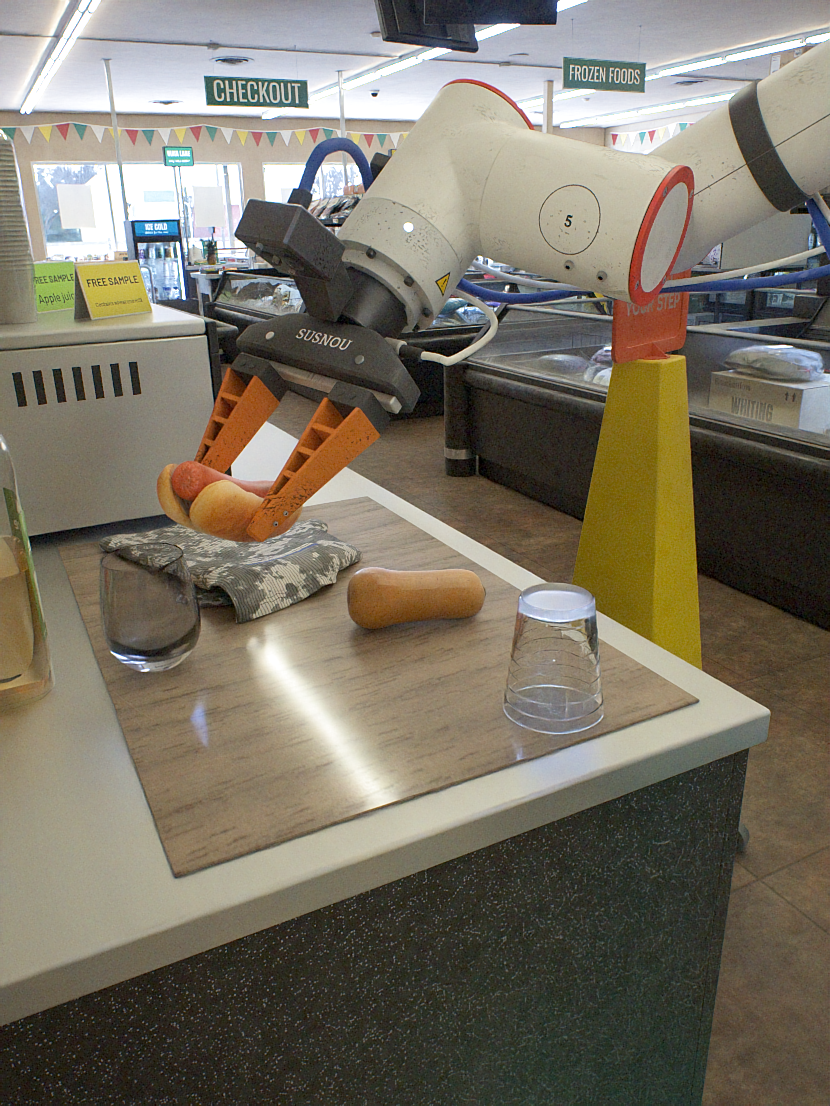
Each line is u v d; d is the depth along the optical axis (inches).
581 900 26.36
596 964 27.72
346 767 24.38
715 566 127.45
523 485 169.98
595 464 61.16
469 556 39.90
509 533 149.07
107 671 30.08
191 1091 21.67
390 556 39.87
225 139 616.90
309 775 24.07
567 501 157.78
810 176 20.57
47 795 23.64
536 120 687.20
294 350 20.49
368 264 20.08
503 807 22.80
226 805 22.90
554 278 20.93
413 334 228.73
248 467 55.84
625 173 18.84
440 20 189.33
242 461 57.32
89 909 19.59
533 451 160.53
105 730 26.68
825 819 76.35
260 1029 22.07
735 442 114.92
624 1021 29.46
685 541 62.51
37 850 21.52
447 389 177.73
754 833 74.89
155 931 19.04
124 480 43.39
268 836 21.68
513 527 151.95
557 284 23.32
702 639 109.75
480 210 20.36
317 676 29.38
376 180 21.03
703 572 129.91
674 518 60.72
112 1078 20.43
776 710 93.50
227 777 24.07
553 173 19.39
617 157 19.20
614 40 388.61
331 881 20.86
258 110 586.65
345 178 465.48
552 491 161.47
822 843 73.43
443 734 25.84
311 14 327.22
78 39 352.22
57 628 33.70
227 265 429.31
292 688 28.65
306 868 20.71
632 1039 30.03
